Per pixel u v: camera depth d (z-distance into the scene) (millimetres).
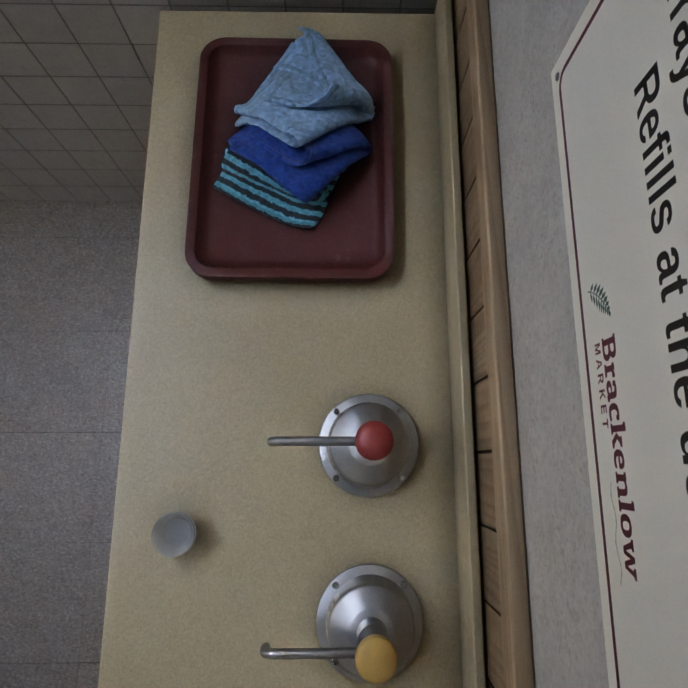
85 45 1221
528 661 589
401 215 982
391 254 924
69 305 1857
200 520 861
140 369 912
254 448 887
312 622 831
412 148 1012
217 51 1013
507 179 691
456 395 861
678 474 330
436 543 859
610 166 414
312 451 887
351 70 1023
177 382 908
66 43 1215
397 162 1005
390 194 949
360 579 822
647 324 363
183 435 889
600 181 430
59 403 1784
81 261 1893
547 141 556
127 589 837
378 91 1008
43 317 1846
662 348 346
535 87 591
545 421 560
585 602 467
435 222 980
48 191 1875
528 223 613
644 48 368
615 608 405
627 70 390
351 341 929
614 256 408
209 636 824
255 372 914
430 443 893
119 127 1519
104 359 1818
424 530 863
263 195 952
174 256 957
